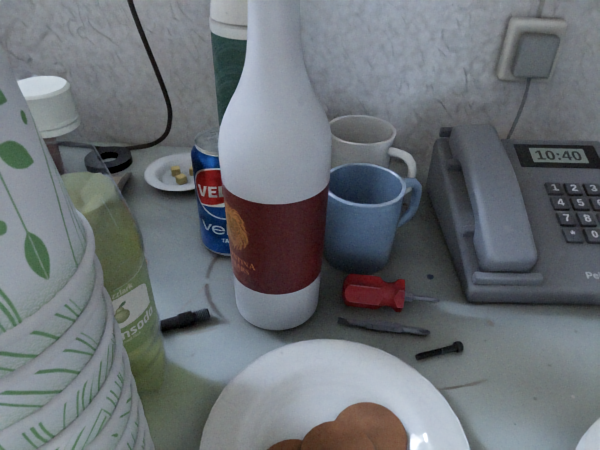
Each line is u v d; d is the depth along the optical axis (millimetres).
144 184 608
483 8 550
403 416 344
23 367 130
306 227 357
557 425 351
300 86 313
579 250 463
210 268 482
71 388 147
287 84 308
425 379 359
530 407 363
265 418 345
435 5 555
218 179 435
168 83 650
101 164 626
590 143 554
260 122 311
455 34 570
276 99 308
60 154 615
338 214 441
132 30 615
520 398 369
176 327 416
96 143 695
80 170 633
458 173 524
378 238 450
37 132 131
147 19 604
